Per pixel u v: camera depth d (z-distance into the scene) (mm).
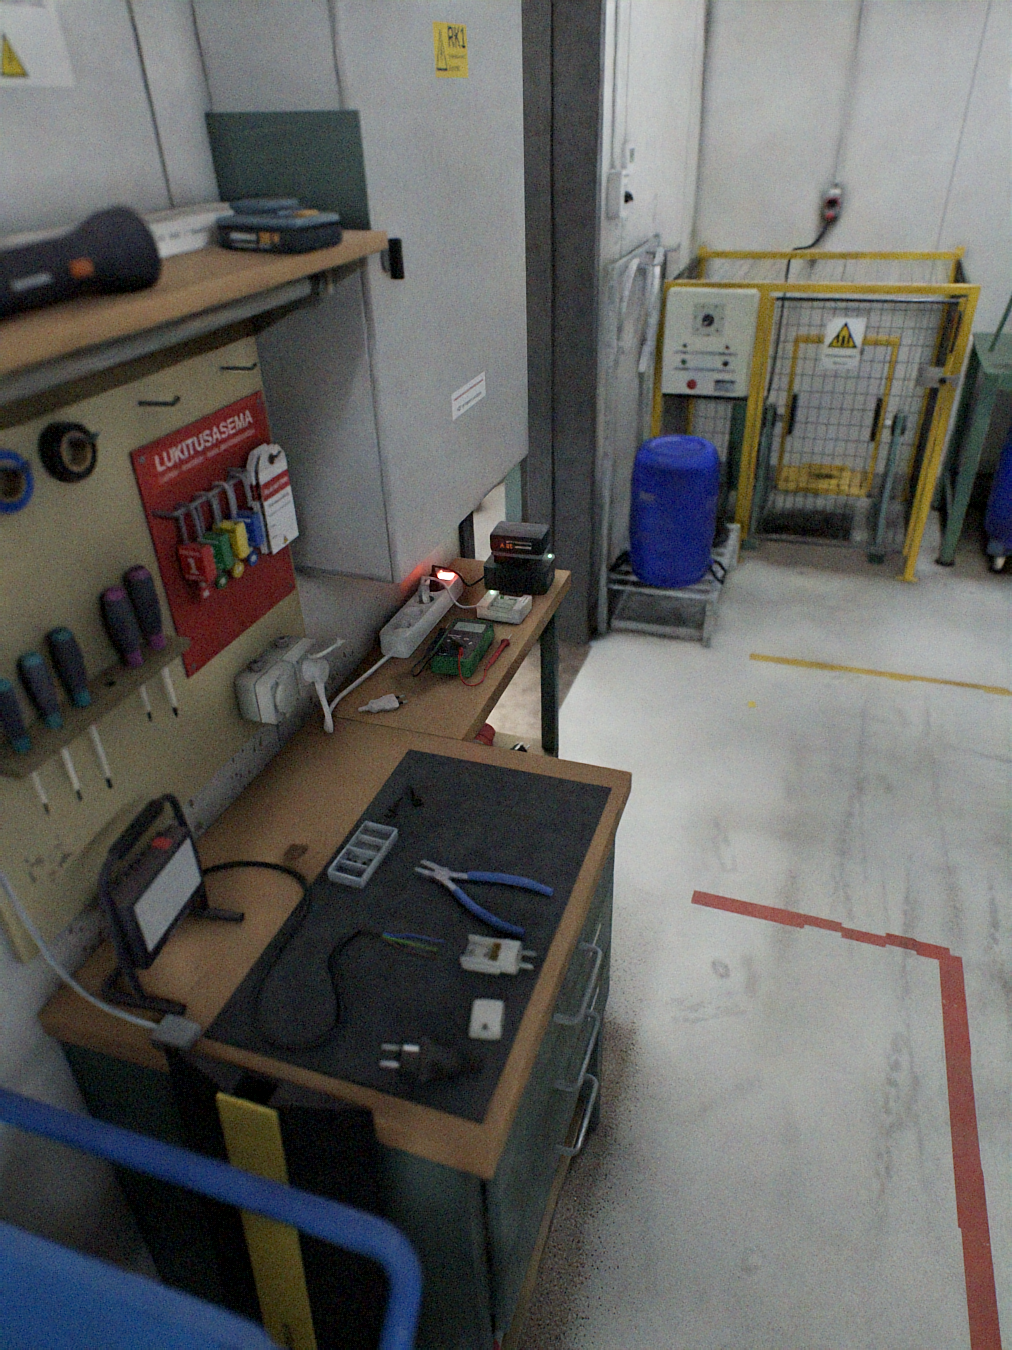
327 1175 980
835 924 2278
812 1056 1974
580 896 1185
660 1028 2040
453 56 1285
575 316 2863
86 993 1002
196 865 1110
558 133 2626
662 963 2190
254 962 1111
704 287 3515
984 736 2912
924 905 2324
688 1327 1558
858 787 2718
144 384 1051
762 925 2281
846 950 2210
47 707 939
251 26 1053
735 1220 1698
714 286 3502
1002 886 2373
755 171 4109
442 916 1160
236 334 1194
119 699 1015
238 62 1077
